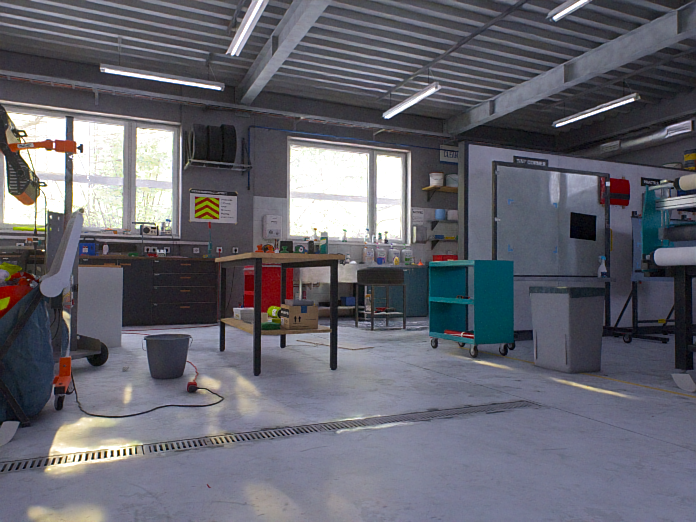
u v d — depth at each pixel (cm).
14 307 240.5
